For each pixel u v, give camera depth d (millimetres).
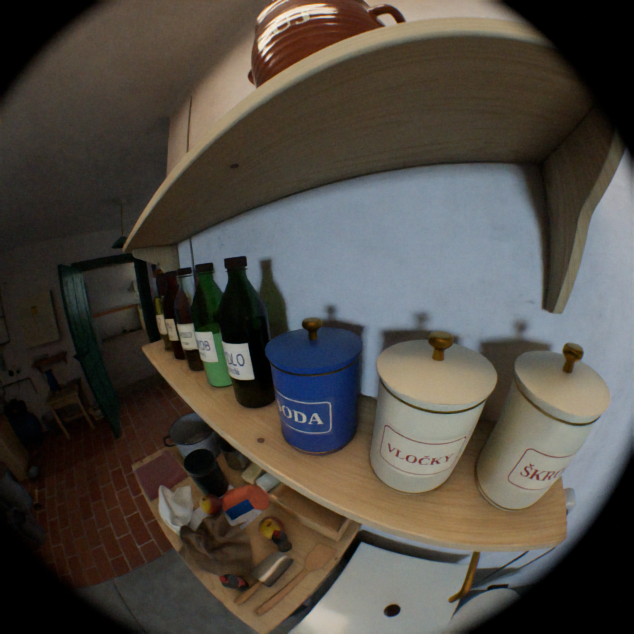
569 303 113
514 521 54
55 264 1413
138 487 1003
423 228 227
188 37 225
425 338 257
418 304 255
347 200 280
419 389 133
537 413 77
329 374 197
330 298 340
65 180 636
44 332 1255
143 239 458
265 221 387
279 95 94
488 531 63
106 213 1451
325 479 188
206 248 547
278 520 392
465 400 108
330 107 109
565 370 75
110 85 266
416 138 141
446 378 131
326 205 303
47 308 1293
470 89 57
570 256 83
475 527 76
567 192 65
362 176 256
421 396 126
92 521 491
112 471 1060
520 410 97
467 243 196
